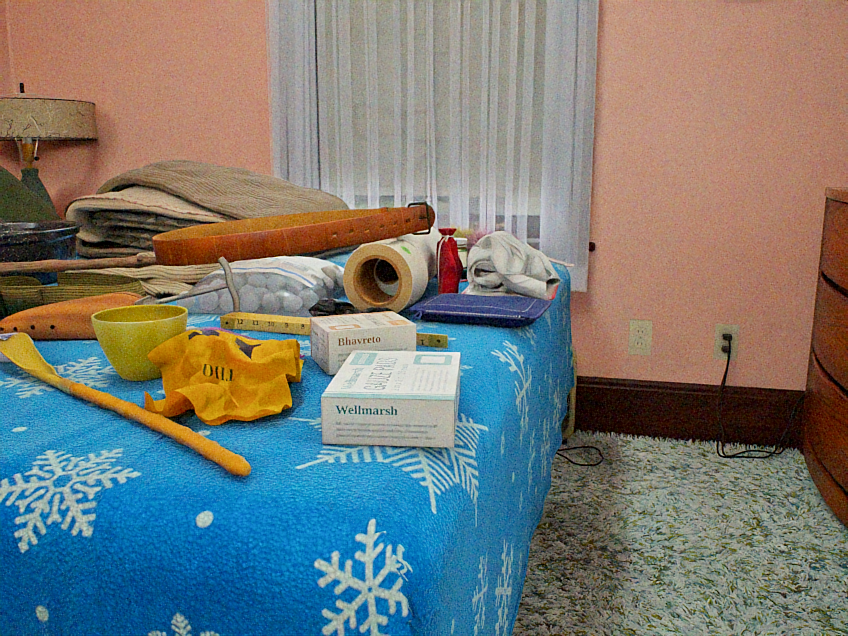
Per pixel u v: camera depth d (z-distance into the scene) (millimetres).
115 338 780
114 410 703
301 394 779
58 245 1476
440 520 563
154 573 523
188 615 520
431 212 1229
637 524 1849
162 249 1174
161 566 522
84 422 689
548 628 1446
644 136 2255
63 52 2685
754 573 1624
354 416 629
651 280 2334
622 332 2389
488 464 727
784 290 2243
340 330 838
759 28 2119
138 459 604
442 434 626
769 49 2123
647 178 2277
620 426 2433
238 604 508
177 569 519
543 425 1278
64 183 2793
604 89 2256
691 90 2197
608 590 1562
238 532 519
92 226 1904
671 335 2352
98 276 1253
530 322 1064
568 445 2356
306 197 1898
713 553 1707
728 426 2347
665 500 1979
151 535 530
